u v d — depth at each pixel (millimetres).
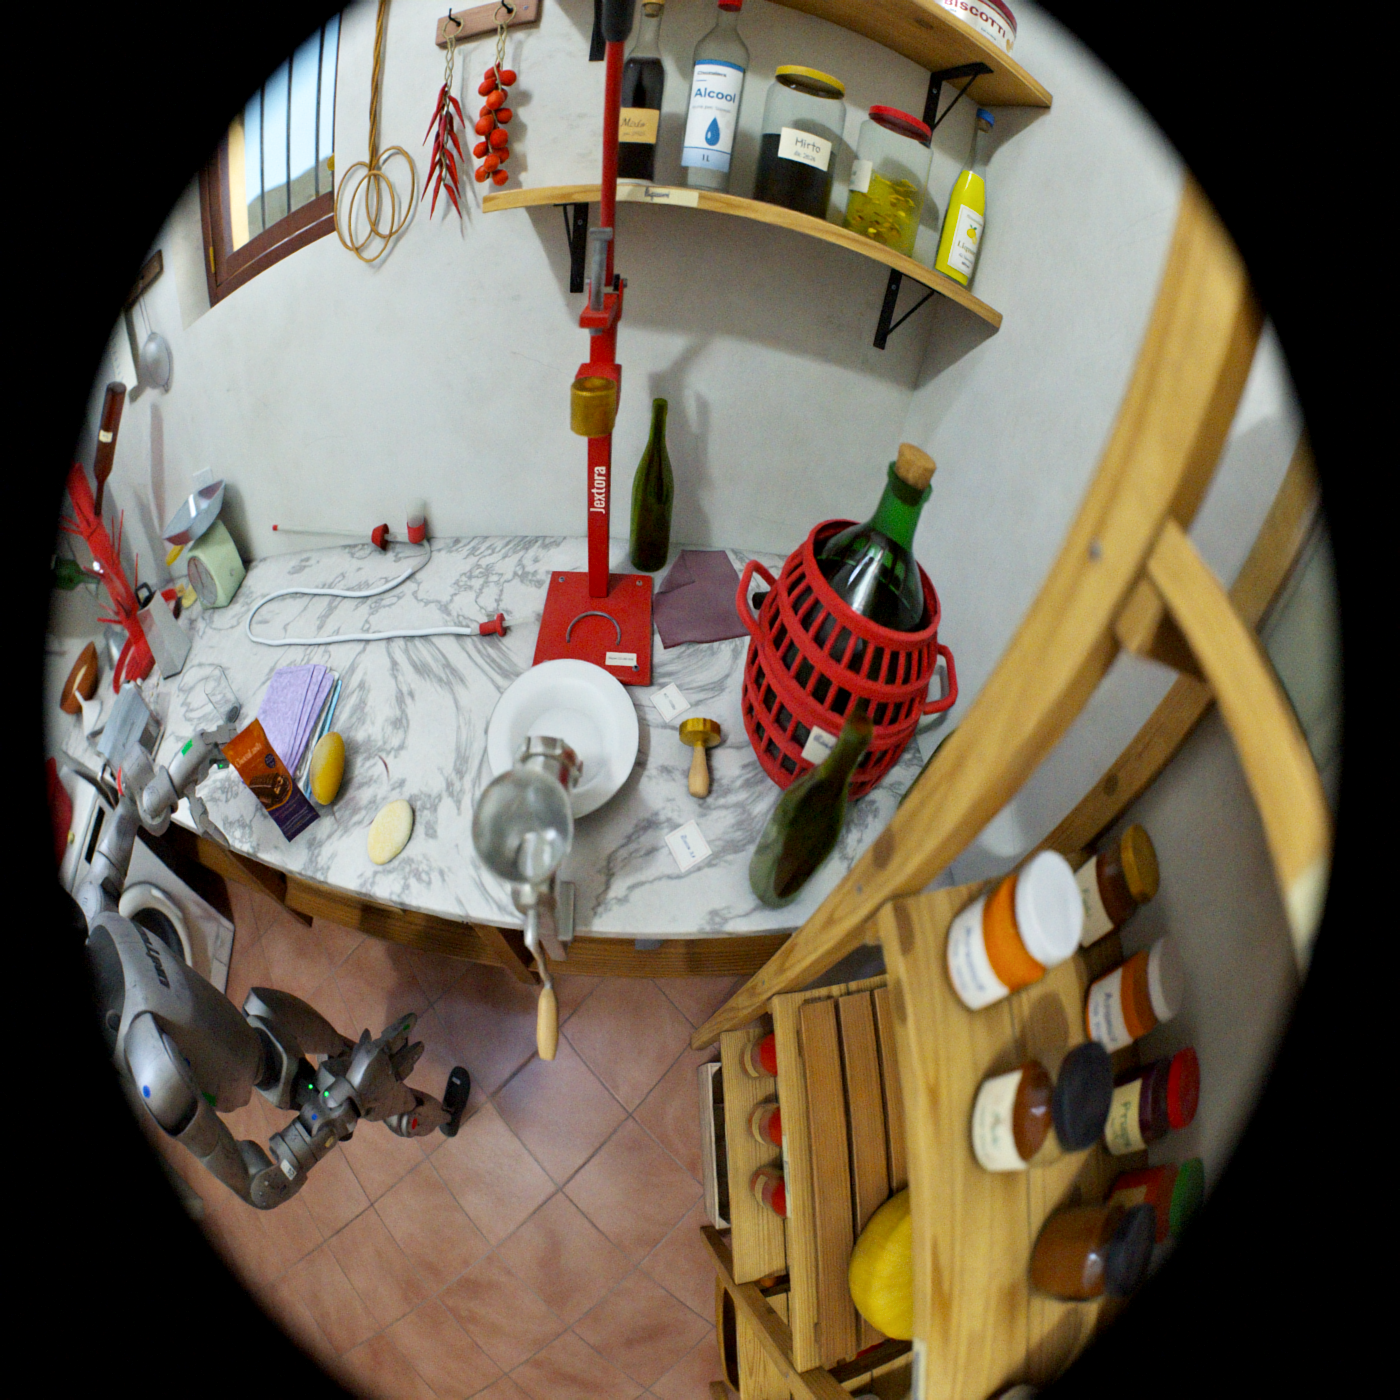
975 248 434
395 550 850
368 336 560
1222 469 157
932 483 709
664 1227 873
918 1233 174
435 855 539
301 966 1011
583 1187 911
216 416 500
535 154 426
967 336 548
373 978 1091
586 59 320
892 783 709
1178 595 90
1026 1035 244
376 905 1043
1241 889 139
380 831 520
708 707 740
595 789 592
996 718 203
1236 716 62
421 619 754
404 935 1043
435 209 444
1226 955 140
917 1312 136
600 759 651
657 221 538
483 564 853
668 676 762
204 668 584
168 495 540
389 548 852
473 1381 401
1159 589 100
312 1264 421
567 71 330
